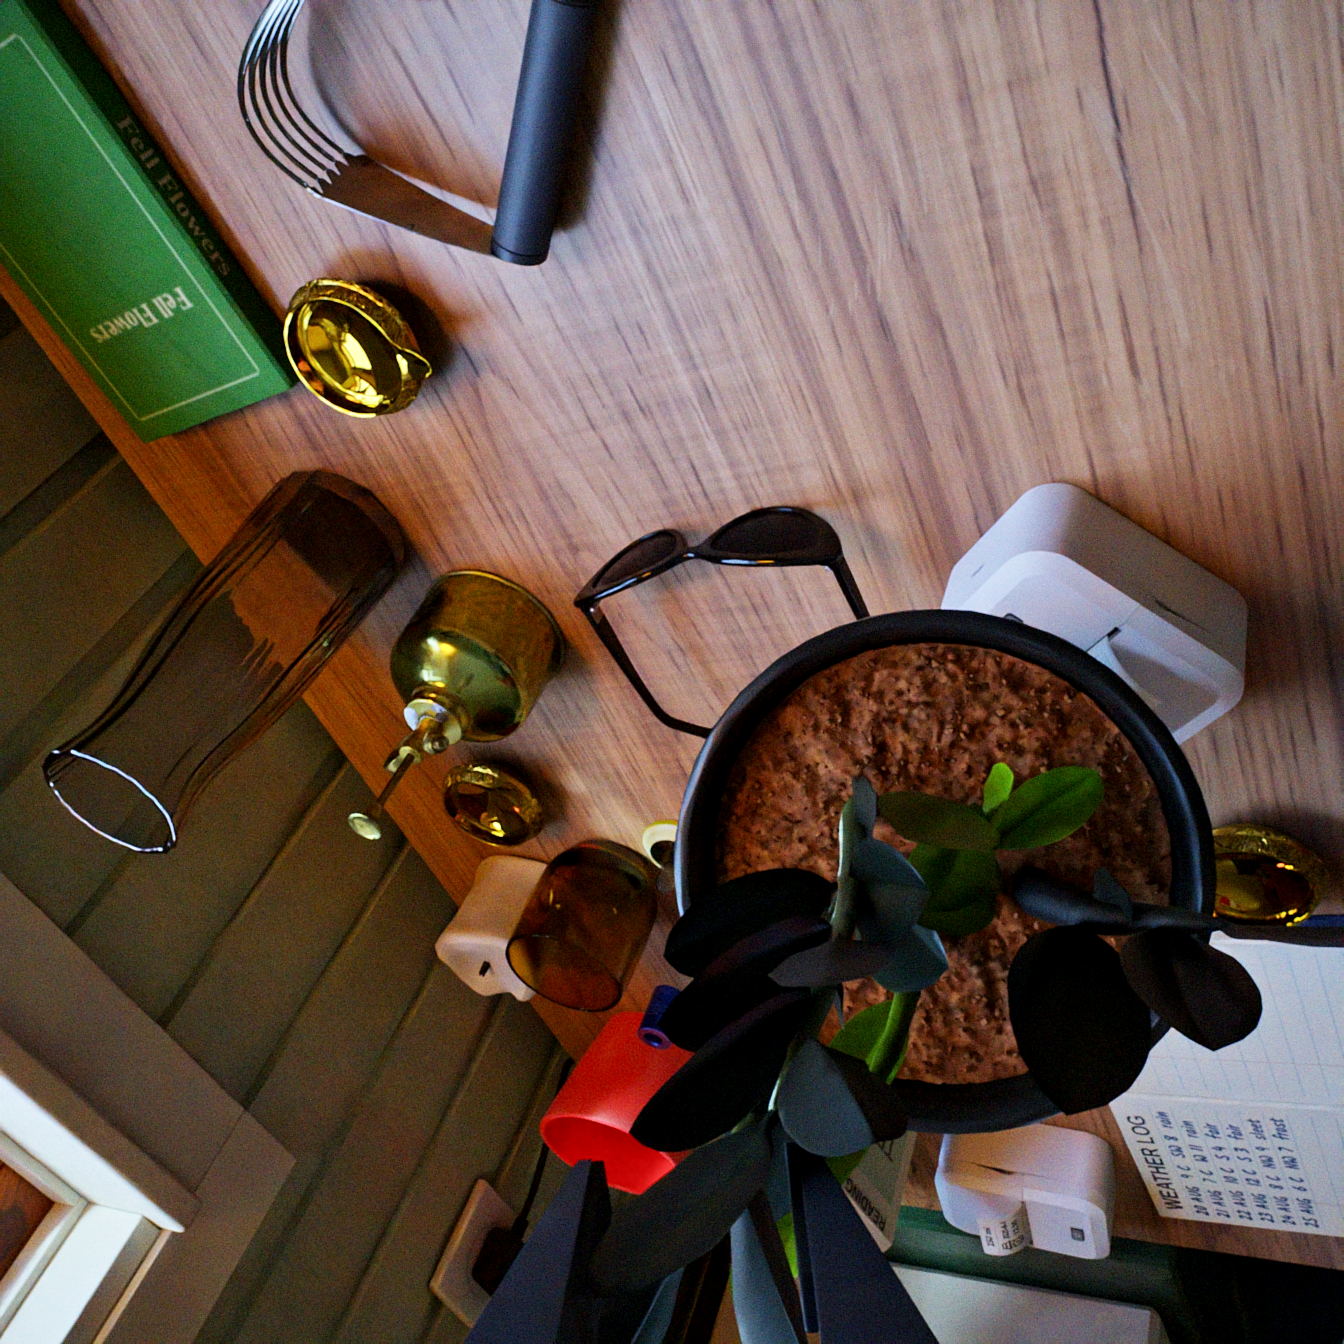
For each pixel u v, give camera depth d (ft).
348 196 1.672
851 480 1.832
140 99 1.815
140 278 1.967
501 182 1.625
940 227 1.538
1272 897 2.023
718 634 2.137
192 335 2.010
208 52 1.725
